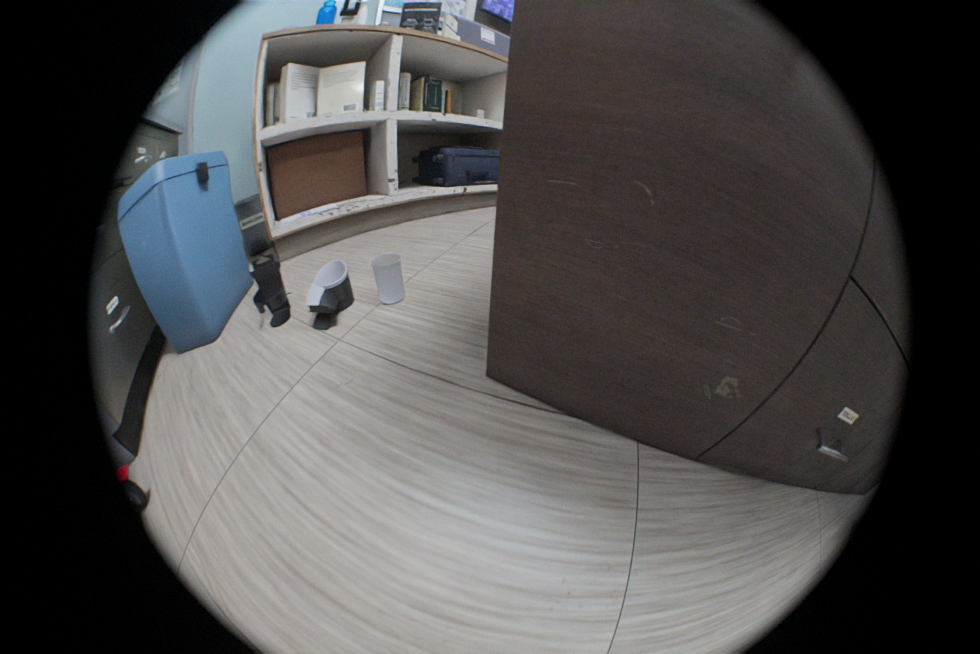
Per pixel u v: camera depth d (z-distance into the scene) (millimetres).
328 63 530
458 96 1307
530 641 94
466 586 155
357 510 208
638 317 222
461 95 1314
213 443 185
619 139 145
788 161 66
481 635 101
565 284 246
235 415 248
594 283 229
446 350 453
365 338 457
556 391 340
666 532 192
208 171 244
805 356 118
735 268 144
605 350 263
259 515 145
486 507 240
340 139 784
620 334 242
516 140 186
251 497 159
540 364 327
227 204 386
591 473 279
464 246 886
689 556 151
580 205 195
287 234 702
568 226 212
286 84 358
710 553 141
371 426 310
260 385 315
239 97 340
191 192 200
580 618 116
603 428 338
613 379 278
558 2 76
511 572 173
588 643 82
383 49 535
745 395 184
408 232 1008
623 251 197
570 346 285
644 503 234
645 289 204
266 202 568
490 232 1048
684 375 222
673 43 65
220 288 396
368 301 562
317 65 502
